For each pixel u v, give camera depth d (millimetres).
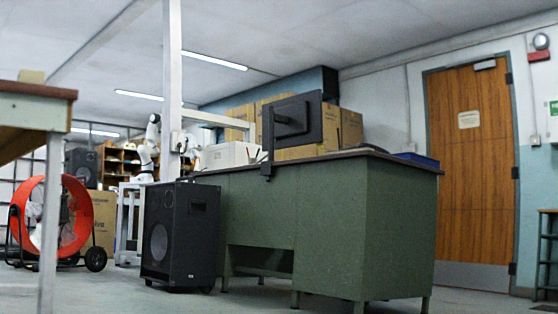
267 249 2697
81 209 3743
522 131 2421
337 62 4155
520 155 2451
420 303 2233
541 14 2123
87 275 3306
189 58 4746
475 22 2630
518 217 2473
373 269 1693
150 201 2855
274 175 2238
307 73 4502
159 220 2692
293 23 3515
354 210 1730
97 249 3536
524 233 2420
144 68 5237
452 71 3017
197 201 2525
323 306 2155
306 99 2170
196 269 2535
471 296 2516
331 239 1852
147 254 2831
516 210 2491
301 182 2049
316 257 1935
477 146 2834
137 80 5716
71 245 3521
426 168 1758
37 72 1332
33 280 2852
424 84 3319
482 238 2790
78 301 2140
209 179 2806
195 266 2533
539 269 2279
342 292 1768
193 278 2532
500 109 2599
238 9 3457
